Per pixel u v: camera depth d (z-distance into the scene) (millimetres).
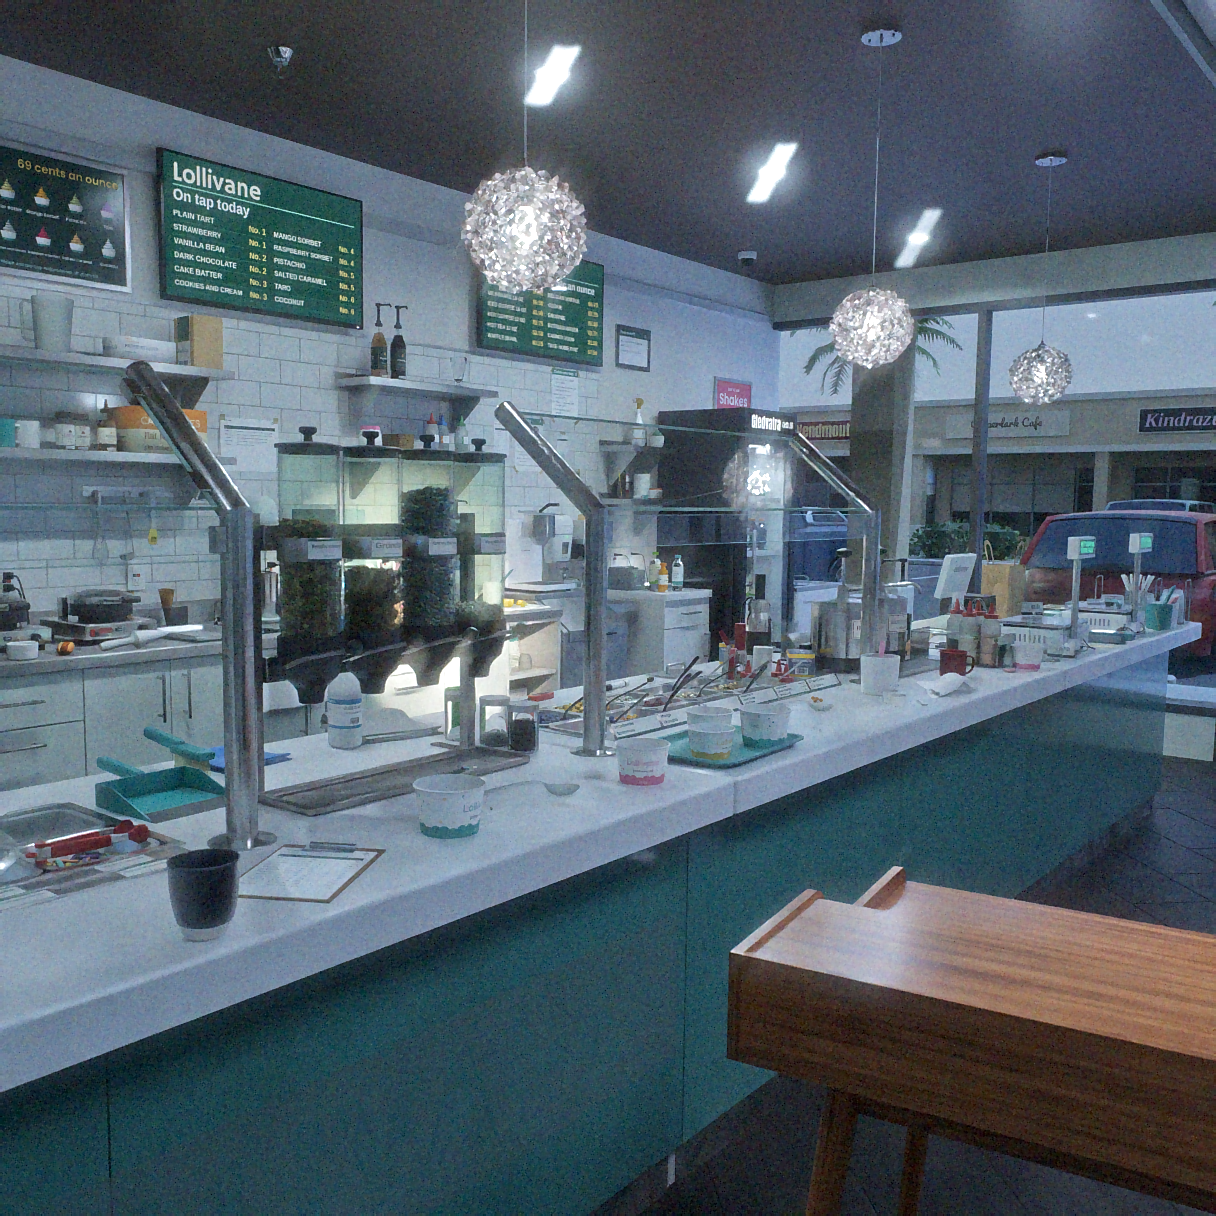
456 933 1798
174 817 1892
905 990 1287
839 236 6461
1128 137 4669
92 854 1788
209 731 4022
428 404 5552
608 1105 2144
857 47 3782
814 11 3509
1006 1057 1235
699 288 7253
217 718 4044
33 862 1658
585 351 6338
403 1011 1722
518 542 5826
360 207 5082
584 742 2413
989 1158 2494
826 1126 1444
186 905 1351
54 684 3585
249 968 1373
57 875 1597
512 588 5771
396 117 4534
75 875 1598
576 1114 2070
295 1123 1580
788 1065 1365
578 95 4262
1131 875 4422
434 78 4108
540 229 2326
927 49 3791
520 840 1792
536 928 1948
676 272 7051
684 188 5510
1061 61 3880
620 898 2128
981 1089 1251
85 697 3665
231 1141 1500
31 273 4050
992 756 3603
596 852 1883
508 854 1723
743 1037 1392
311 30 3699
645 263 6804
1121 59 3856
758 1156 2491
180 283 4440
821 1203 1445
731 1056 1402
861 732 2671
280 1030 1549
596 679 2390
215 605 4536
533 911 1938
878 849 2993
